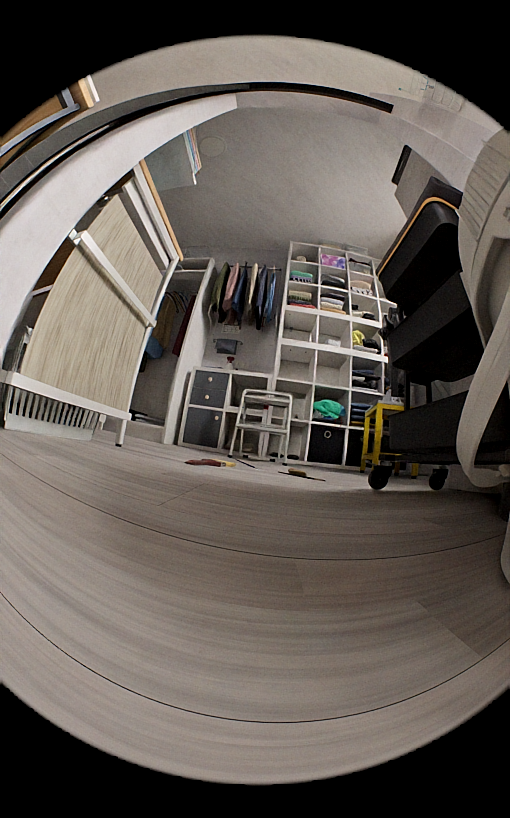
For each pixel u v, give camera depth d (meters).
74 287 0.384
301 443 2.244
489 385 0.070
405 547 0.157
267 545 0.164
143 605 0.065
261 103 0.470
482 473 0.124
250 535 0.183
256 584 0.104
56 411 0.508
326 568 0.128
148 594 0.074
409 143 0.330
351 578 0.113
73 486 0.185
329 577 0.115
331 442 1.952
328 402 1.987
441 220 0.310
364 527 0.227
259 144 1.200
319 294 2.199
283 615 0.077
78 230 0.554
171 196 1.888
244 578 0.109
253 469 0.876
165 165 0.621
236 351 2.517
